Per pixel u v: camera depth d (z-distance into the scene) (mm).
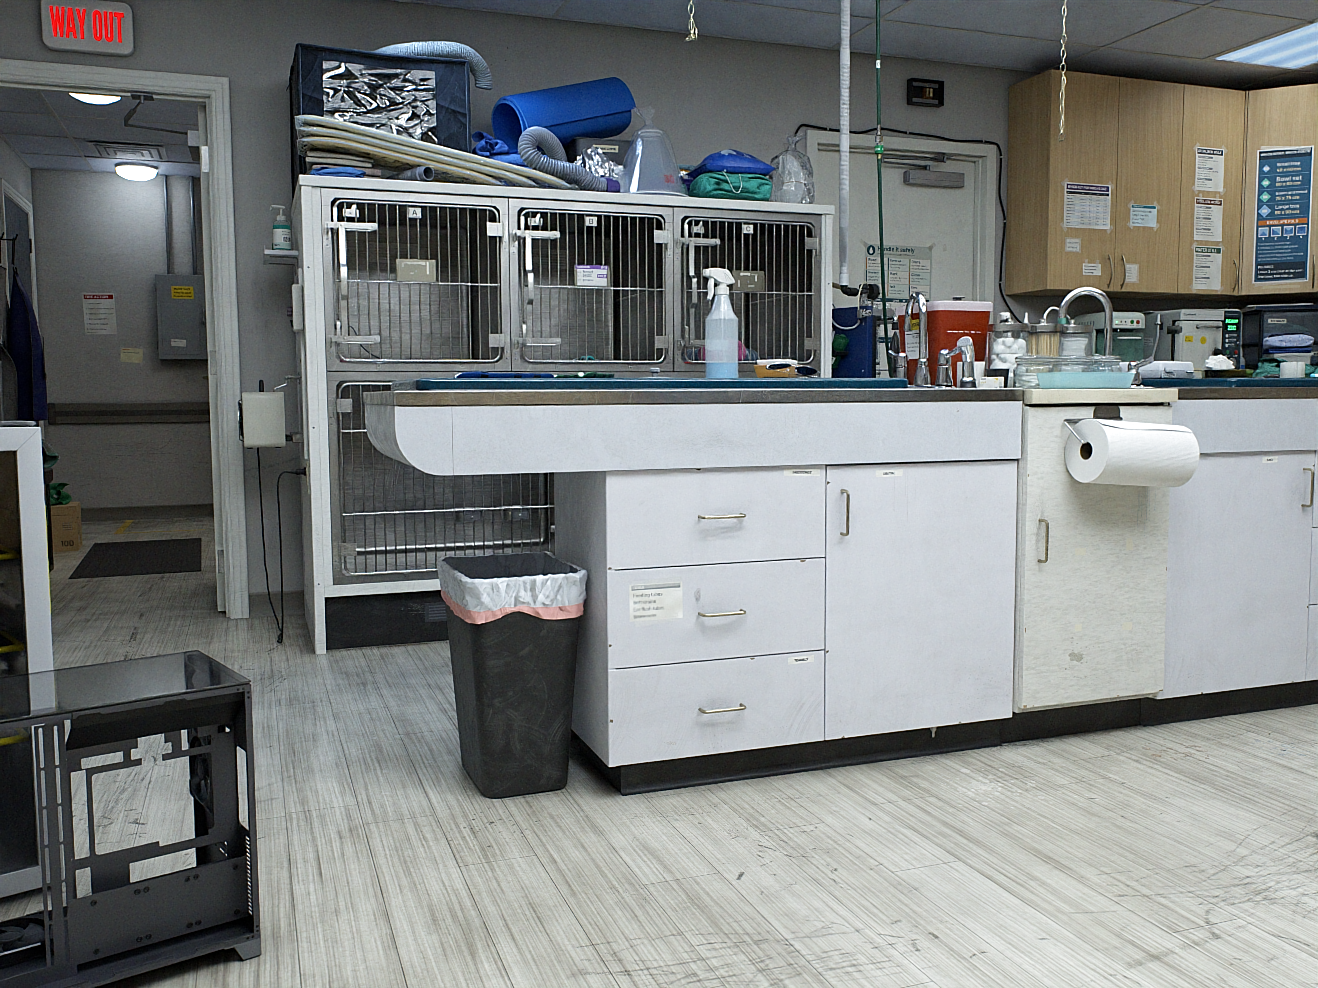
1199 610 3066
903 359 3172
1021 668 2849
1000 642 2850
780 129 5345
